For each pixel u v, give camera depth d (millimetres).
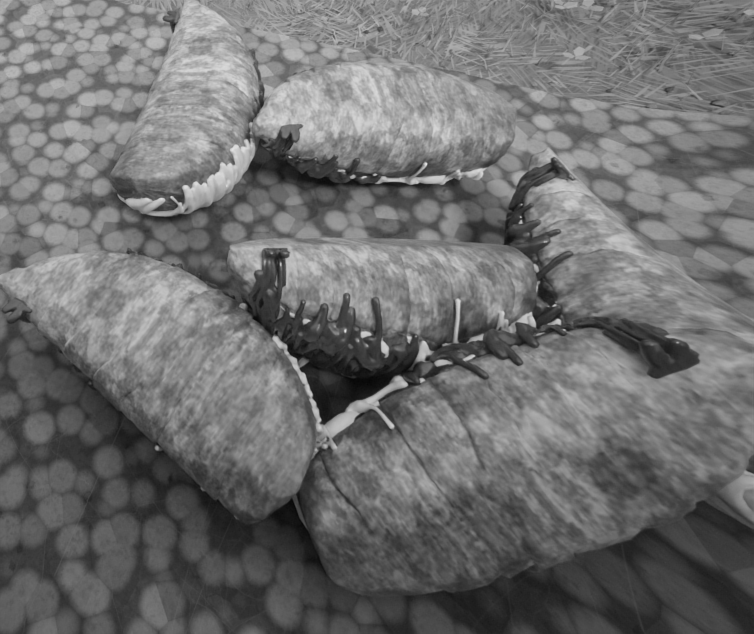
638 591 308
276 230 427
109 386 307
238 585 302
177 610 297
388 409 289
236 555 310
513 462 252
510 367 267
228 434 276
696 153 456
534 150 463
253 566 307
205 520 320
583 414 249
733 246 411
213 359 291
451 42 542
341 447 286
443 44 541
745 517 273
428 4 576
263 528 317
